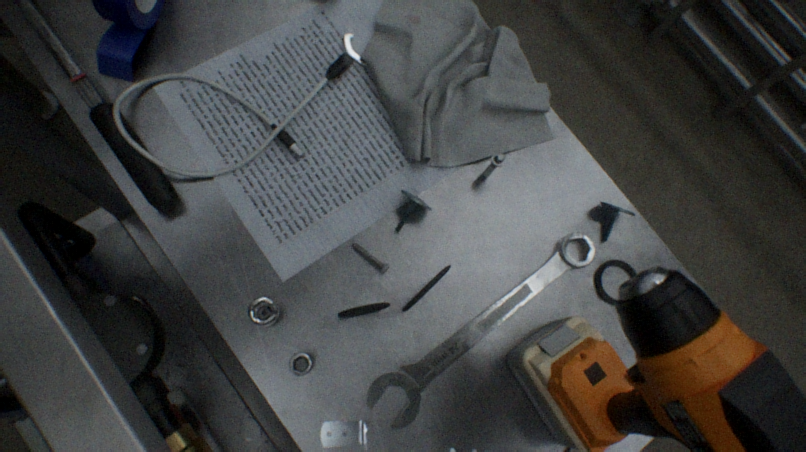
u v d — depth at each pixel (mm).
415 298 475
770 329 1577
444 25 618
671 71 1774
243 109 554
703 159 1701
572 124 1661
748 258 1630
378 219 545
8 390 834
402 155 568
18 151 1382
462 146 576
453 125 573
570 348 473
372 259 525
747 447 278
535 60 1703
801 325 1596
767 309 1593
